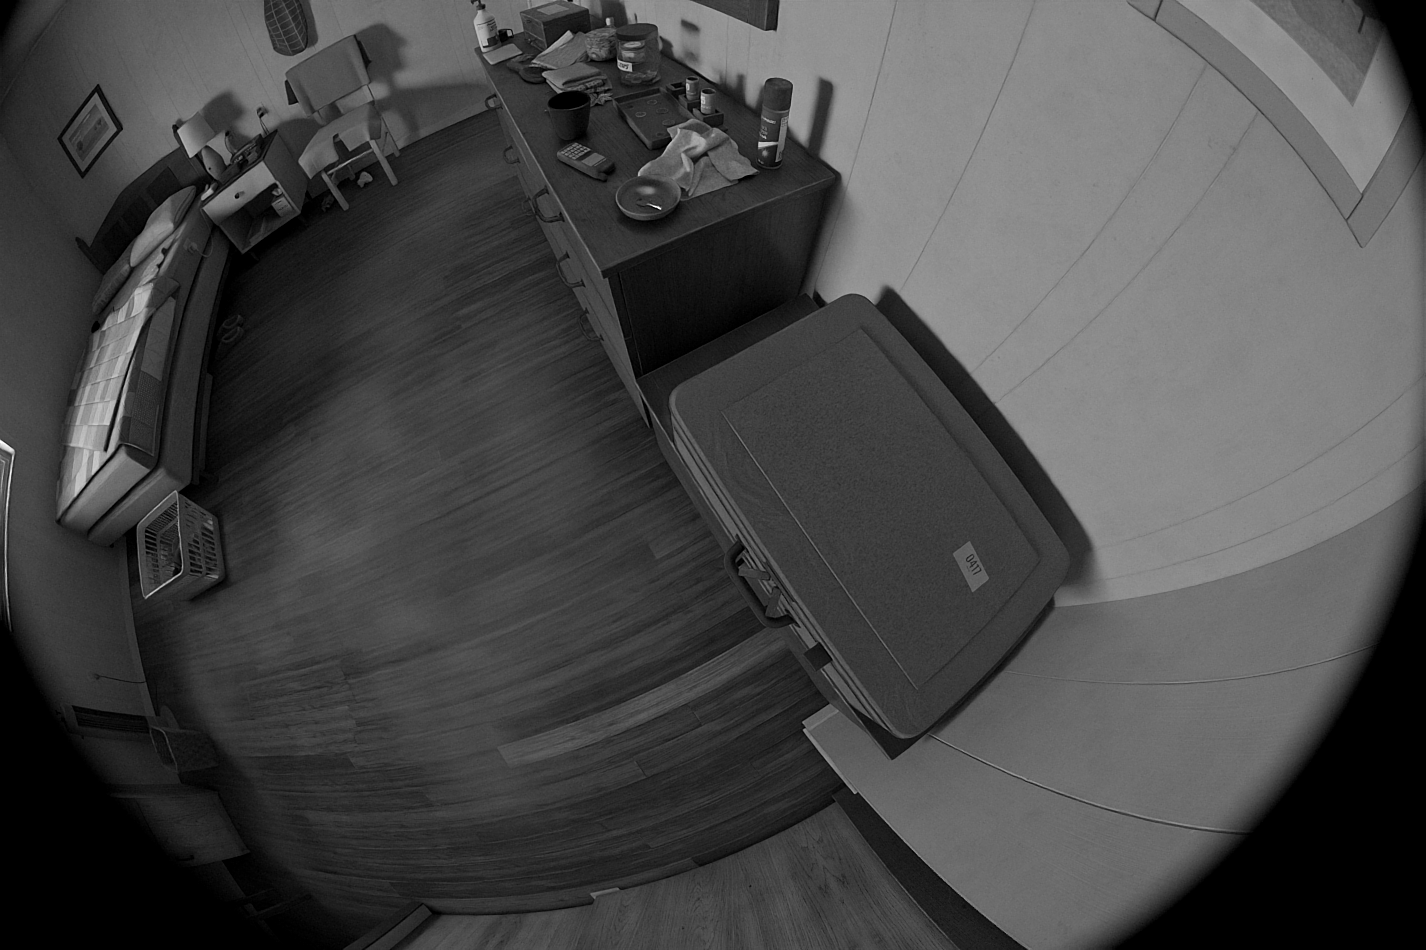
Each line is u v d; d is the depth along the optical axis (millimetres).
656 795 699
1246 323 194
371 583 989
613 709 856
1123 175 297
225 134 1365
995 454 565
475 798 625
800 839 540
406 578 1018
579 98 775
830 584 481
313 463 1194
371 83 1883
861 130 643
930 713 362
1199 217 225
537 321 1548
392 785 581
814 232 872
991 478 544
